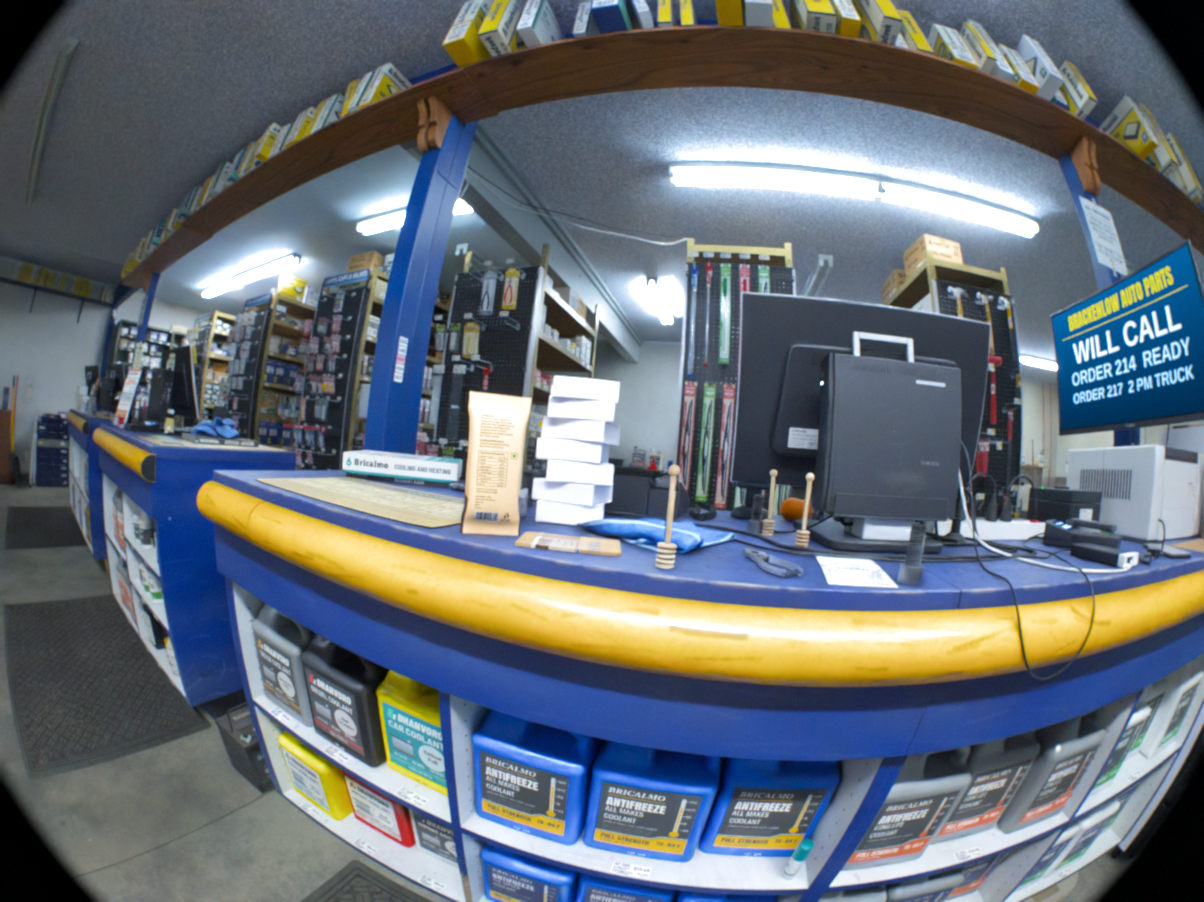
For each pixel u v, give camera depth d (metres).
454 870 0.590
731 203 2.480
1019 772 0.302
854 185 1.844
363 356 3.091
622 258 3.581
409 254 1.311
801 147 1.767
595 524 0.602
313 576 0.558
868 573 0.422
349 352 2.956
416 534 0.501
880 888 0.339
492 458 0.522
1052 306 2.338
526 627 0.412
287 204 2.457
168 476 0.871
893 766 0.341
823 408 0.617
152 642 0.965
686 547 0.515
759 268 2.034
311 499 0.584
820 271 3.028
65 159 0.765
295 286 3.677
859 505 0.559
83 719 0.427
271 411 3.605
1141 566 0.237
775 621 0.367
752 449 0.765
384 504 0.636
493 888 0.513
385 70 1.211
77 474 1.692
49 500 1.793
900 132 1.393
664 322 5.026
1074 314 0.762
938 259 1.834
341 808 0.656
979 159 1.300
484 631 0.433
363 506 0.591
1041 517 0.668
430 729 0.576
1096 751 0.211
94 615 0.977
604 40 0.976
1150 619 0.175
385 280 3.279
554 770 0.498
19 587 0.632
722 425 2.073
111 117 0.780
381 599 0.478
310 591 0.560
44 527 1.328
